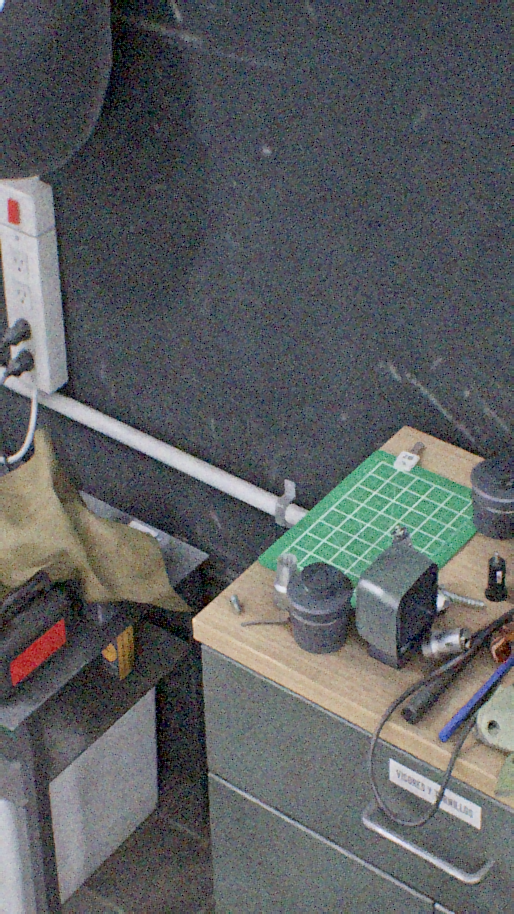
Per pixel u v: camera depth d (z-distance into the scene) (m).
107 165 2.533
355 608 2.066
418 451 2.283
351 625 2.049
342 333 2.384
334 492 2.228
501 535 2.151
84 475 2.811
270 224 2.390
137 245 2.555
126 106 2.470
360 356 2.380
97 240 2.601
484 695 1.952
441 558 2.128
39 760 2.492
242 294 2.467
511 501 2.122
